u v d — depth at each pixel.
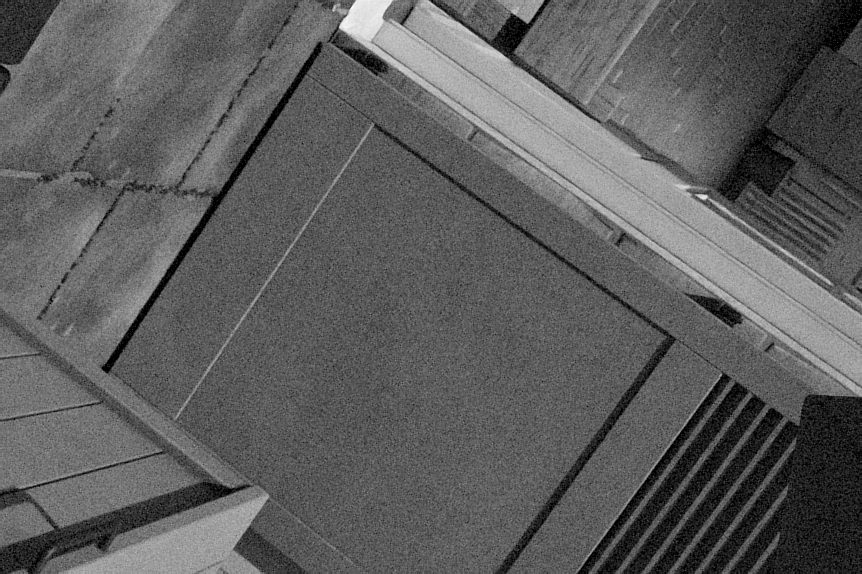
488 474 3.018
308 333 3.100
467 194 3.022
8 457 2.014
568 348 2.979
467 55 3.362
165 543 2.050
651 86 6.324
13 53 0.602
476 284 3.019
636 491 2.948
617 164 3.290
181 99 2.728
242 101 2.955
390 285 3.059
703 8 6.223
